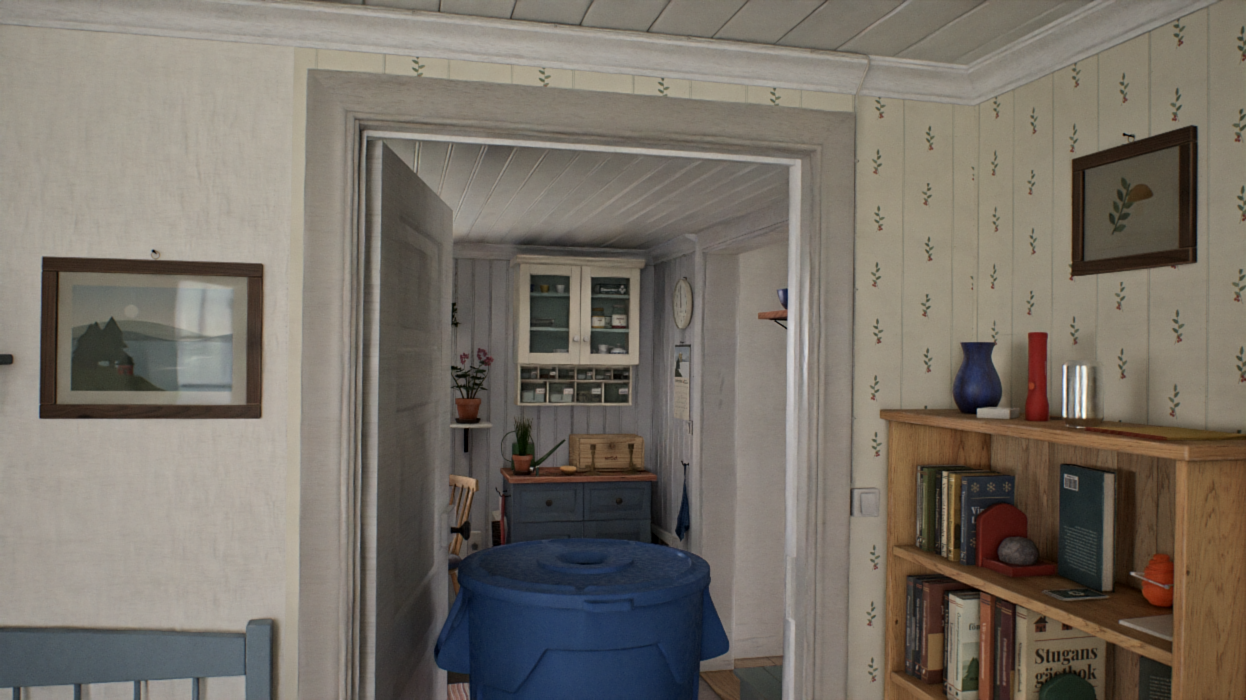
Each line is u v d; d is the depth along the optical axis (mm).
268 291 1858
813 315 2128
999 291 2137
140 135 1802
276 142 1862
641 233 4314
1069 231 1912
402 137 1967
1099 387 1550
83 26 1769
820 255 2131
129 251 1797
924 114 2207
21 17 1741
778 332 4455
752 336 4423
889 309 2184
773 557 4448
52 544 1764
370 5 1829
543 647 2260
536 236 4475
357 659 1944
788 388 2239
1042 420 1734
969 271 2235
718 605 4224
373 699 2022
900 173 2191
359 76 1883
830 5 1805
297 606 1870
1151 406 1694
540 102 1974
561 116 1986
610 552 2649
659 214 3729
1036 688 1671
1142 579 1579
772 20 1890
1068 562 1750
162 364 1804
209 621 1831
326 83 1870
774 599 4449
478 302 4836
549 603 2236
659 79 2051
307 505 1860
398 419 2282
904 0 1771
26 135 1754
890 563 2059
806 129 2119
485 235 4466
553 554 2611
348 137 1880
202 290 1821
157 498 1809
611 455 4723
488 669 2348
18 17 1741
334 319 1875
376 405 2025
